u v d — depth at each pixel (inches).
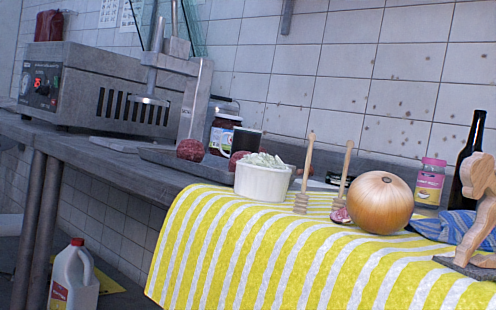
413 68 47.13
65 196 104.60
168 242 25.72
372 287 17.21
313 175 53.17
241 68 65.80
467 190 17.37
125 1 91.81
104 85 54.93
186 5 76.64
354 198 21.67
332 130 53.66
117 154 38.97
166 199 28.49
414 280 16.60
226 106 53.65
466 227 25.32
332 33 54.82
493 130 41.20
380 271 17.42
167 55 45.17
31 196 48.05
